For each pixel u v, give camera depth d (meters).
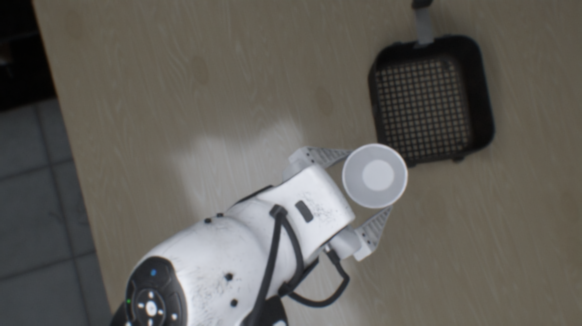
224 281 0.424
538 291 1.045
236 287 0.432
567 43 1.103
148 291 0.418
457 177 1.070
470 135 1.072
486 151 1.077
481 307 1.041
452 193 1.067
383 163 0.766
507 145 1.078
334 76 1.094
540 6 1.112
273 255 0.410
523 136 1.080
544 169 1.073
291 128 1.081
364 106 1.087
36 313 1.828
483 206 1.064
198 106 1.086
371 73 1.019
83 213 1.868
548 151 1.077
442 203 1.064
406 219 1.060
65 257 1.850
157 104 1.086
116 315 0.521
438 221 1.060
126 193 1.065
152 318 0.418
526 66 1.097
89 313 1.829
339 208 0.488
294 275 0.505
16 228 1.861
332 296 0.548
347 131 1.081
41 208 1.870
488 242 1.056
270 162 1.073
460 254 1.053
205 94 1.089
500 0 1.113
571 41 1.104
